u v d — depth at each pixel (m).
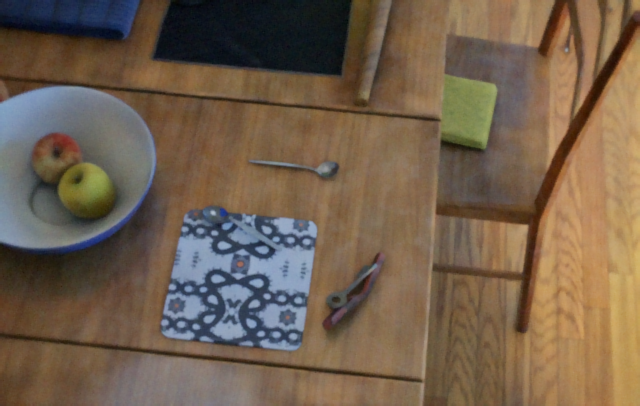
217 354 1.560
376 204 1.709
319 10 1.934
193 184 1.724
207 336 1.572
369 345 1.572
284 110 1.810
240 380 1.536
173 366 1.546
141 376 1.537
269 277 1.628
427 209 1.705
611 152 2.730
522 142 2.168
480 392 2.362
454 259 2.548
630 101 2.824
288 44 1.888
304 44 1.889
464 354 2.412
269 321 1.587
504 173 2.125
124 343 1.567
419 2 1.951
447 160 2.141
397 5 1.946
